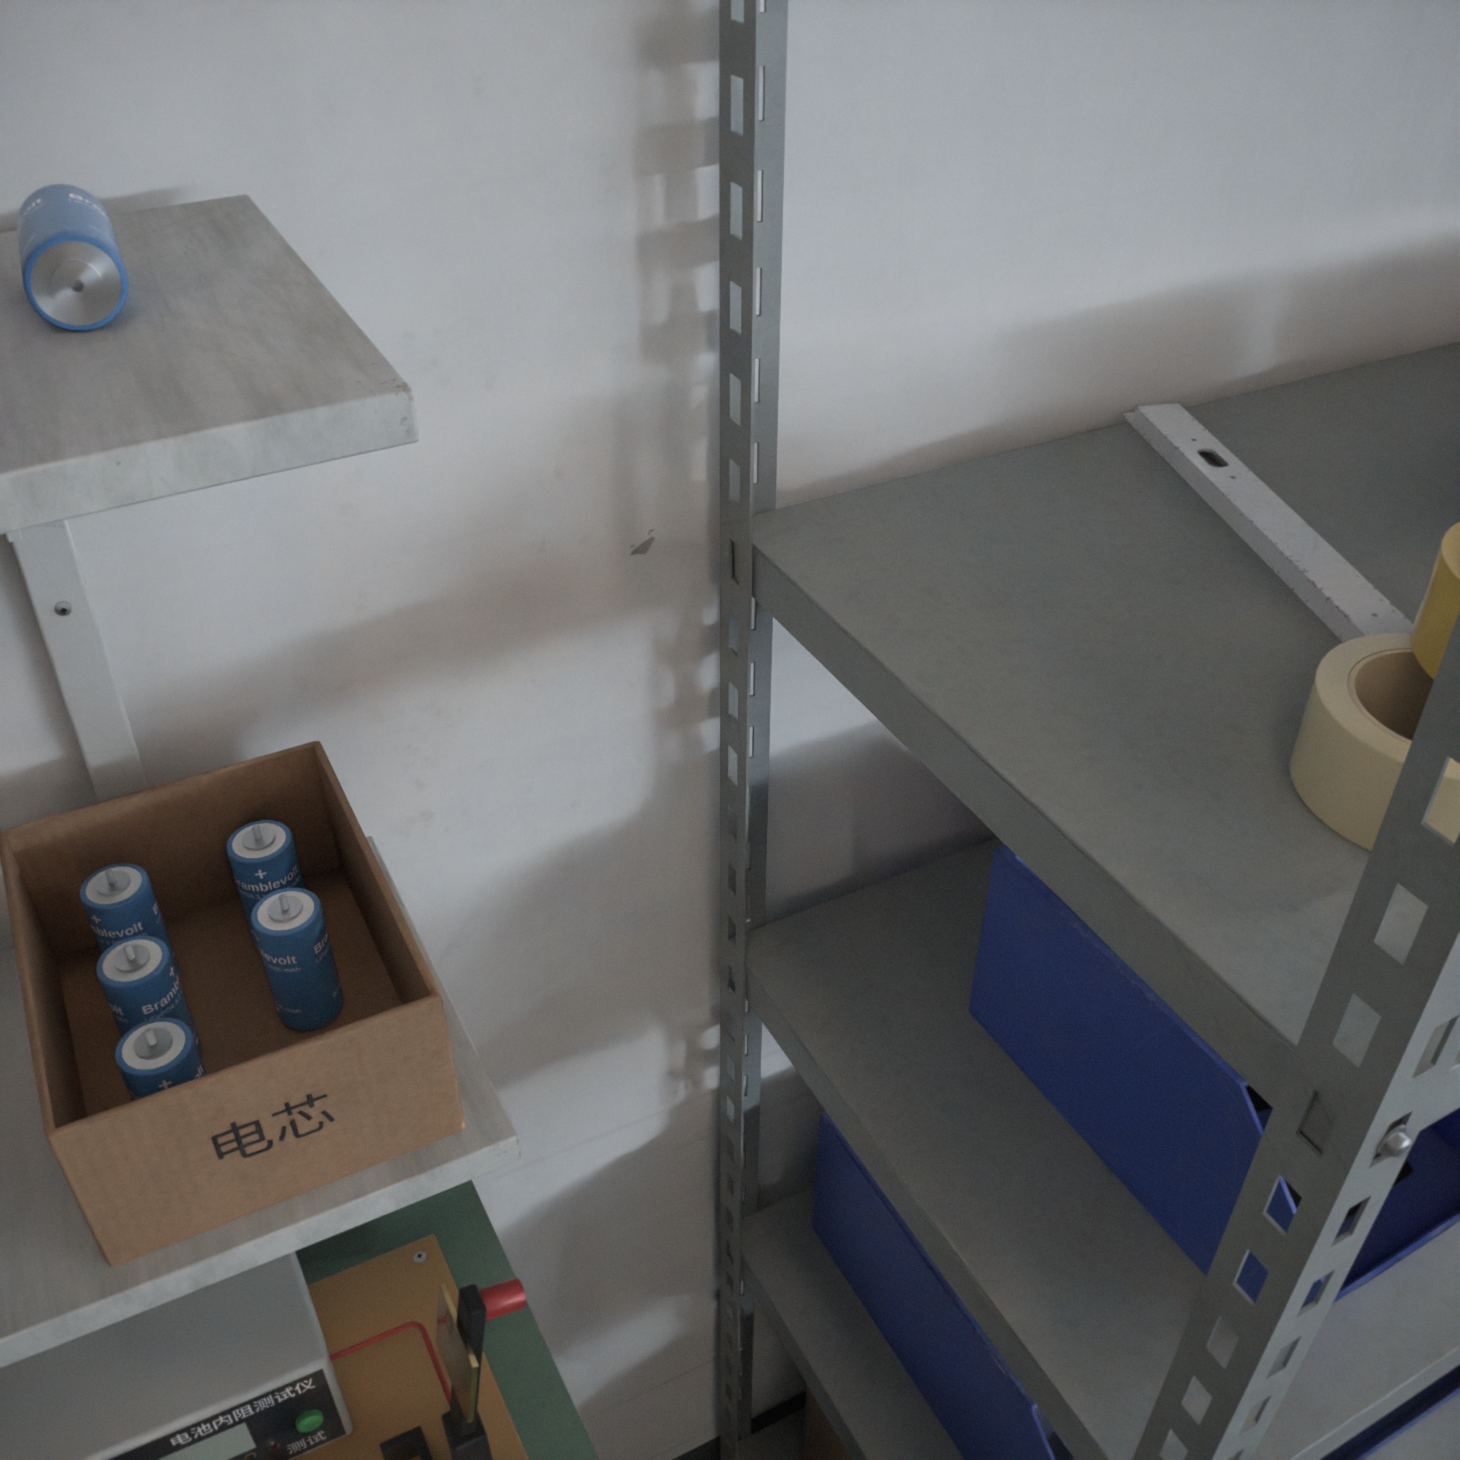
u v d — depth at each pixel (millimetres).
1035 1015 877
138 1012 617
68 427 396
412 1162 621
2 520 380
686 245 724
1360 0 845
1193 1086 752
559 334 718
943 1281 1009
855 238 770
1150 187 848
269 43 581
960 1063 918
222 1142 567
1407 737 639
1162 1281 790
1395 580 755
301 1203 603
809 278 770
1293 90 859
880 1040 934
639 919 990
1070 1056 854
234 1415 778
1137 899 557
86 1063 658
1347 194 931
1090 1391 738
